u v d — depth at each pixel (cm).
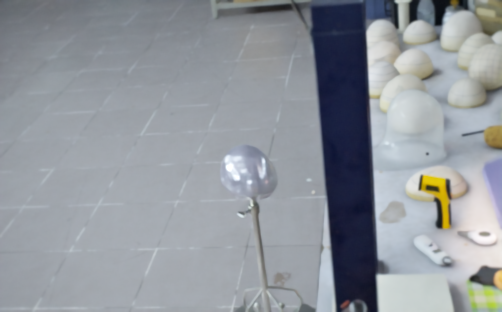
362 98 115.5
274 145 420.3
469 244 191.9
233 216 355.1
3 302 314.2
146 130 461.9
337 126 118.2
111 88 539.6
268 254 322.5
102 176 411.2
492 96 274.3
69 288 317.5
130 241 346.0
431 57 319.0
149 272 321.1
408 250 192.8
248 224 346.9
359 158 120.3
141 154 430.9
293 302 290.4
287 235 334.3
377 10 608.9
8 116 513.7
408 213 208.9
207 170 402.3
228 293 300.8
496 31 329.9
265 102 479.7
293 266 312.2
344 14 109.8
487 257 185.9
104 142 453.1
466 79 269.4
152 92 521.7
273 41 593.4
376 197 218.9
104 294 310.5
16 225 372.9
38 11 784.6
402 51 330.2
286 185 376.4
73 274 326.9
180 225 353.6
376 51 309.6
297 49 568.0
